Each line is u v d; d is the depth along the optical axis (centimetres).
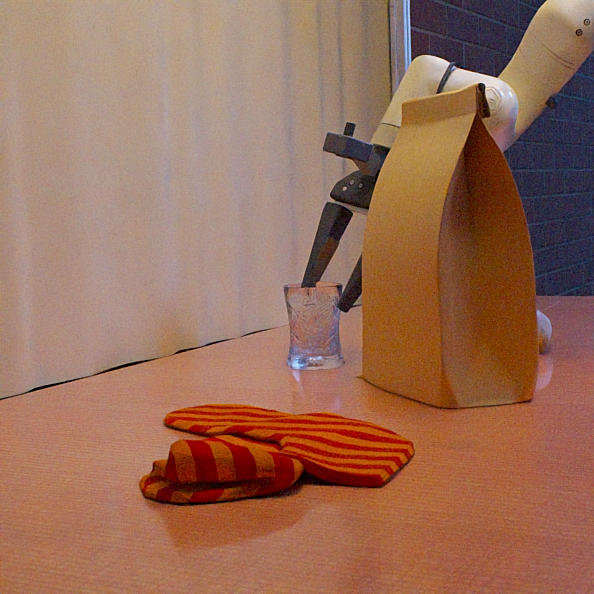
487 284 113.5
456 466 89.2
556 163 345.8
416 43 245.4
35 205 132.9
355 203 143.0
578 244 370.6
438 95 121.7
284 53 184.6
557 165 346.9
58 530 76.0
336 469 85.6
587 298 208.8
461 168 113.0
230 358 150.8
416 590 62.3
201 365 145.7
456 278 111.7
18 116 130.0
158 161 153.0
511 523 73.9
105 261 144.8
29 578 66.7
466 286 112.5
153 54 151.8
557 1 140.9
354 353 151.2
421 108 126.0
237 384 130.5
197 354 155.7
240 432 98.6
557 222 347.6
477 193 114.4
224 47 167.9
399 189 122.3
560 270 351.3
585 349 147.2
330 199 201.6
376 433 96.1
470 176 115.0
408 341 117.4
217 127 167.3
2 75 126.4
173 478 82.2
